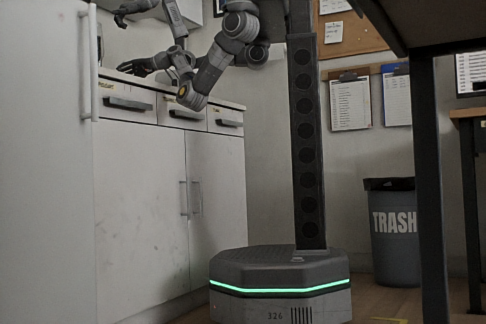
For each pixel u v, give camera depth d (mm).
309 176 1707
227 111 2313
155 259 1748
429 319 803
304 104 1719
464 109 1763
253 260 1640
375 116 2589
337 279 1614
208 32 3068
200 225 2037
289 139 2807
